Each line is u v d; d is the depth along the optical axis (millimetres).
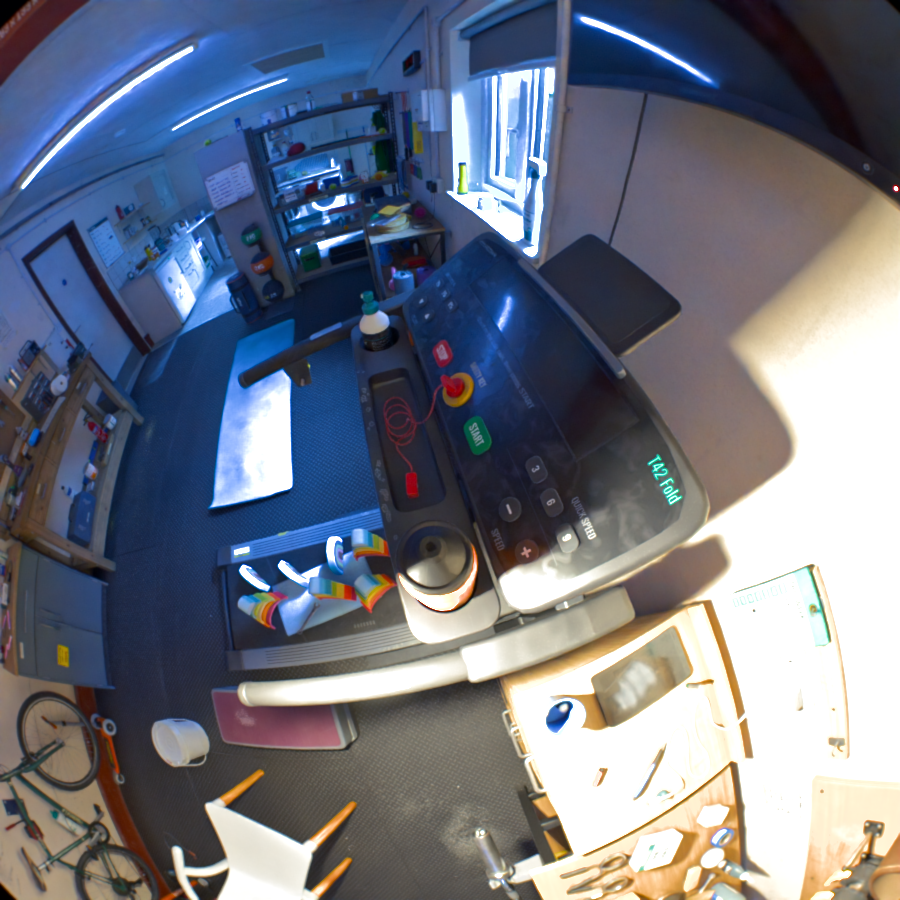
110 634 1043
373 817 768
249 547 1314
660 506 263
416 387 534
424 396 523
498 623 1217
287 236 2568
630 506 282
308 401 1953
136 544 1407
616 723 400
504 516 362
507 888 280
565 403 351
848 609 169
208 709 965
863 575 154
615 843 250
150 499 1585
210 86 781
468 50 572
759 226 216
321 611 1183
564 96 364
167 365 2346
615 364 309
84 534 1110
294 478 1669
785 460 301
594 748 384
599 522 298
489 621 350
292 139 2819
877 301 94
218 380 2132
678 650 458
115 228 1513
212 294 3044
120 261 1770
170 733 695
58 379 936
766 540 349
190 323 2723
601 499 302
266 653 1065
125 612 1153
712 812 215
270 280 2321
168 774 639
